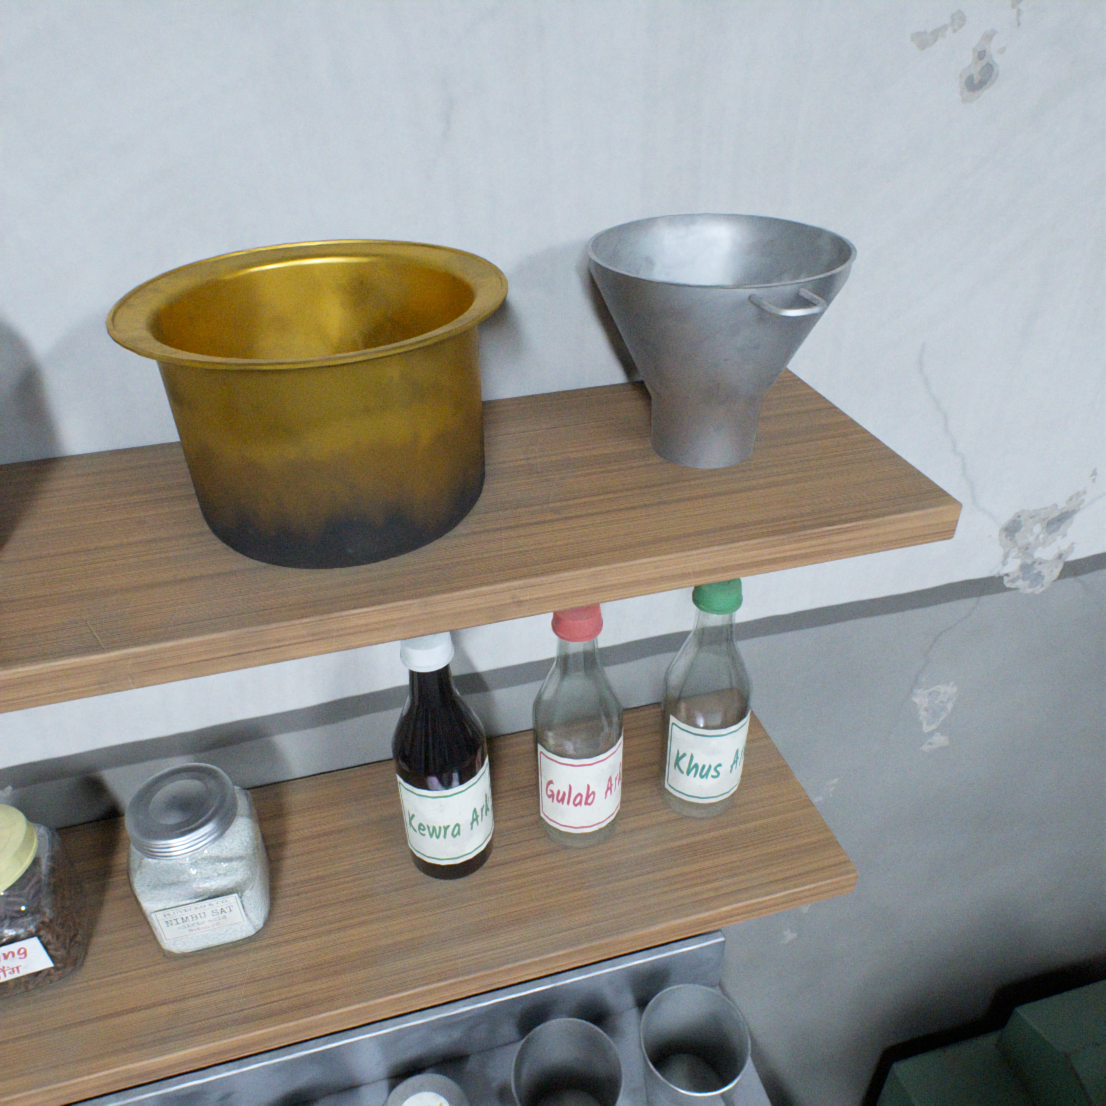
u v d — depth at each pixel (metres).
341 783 0.691
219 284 0.439
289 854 0.637
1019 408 0.687
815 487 0.462
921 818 0.975
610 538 0.426
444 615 0.397
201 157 0.452
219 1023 0.537
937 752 0.914
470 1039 0.917
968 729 0.906
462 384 0.394
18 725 0.607
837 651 0.787
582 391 0.569
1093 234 0.618
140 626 0.378
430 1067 0.925
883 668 0.817
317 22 0.433
